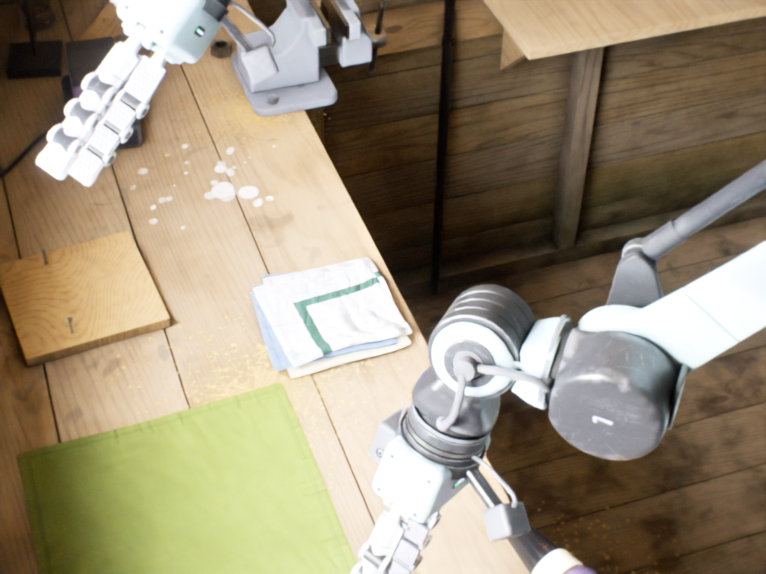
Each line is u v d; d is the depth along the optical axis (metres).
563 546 2.446
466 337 0.906
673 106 2.891
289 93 1.945
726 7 2.365
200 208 1.764
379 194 2.767
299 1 1.927
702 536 2.467
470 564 1.342
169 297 1.633
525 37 2.281
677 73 2.830
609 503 2.522
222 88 1.977
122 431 1.468
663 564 2.419
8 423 1.476
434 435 0.954
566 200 2.905
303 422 1.483
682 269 3.029
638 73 2.795
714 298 0.852
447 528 1.376
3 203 1.767
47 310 1.592
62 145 0.994
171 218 1.748
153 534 1.364
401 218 2.834
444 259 2.962
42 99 1.949
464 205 2.872
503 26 2.345
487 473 1.431
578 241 3.029
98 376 1.532
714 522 2.491
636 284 0.922
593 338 0.894
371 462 1.441
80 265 1.653
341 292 1.624
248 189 1.795
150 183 1.803
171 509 1.388
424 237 2.895
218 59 2.036
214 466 1.432
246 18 2.127
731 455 2.615
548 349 0.897
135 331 1.575
